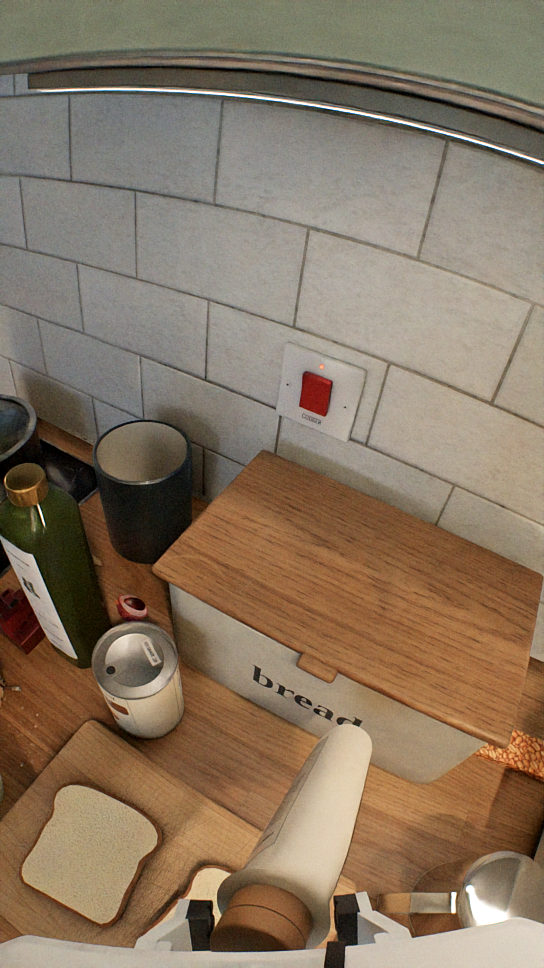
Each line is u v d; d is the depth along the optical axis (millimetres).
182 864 363
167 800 401
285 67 97
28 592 409
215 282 477
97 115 405
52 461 695
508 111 83
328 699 415
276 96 143
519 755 474
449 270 372
